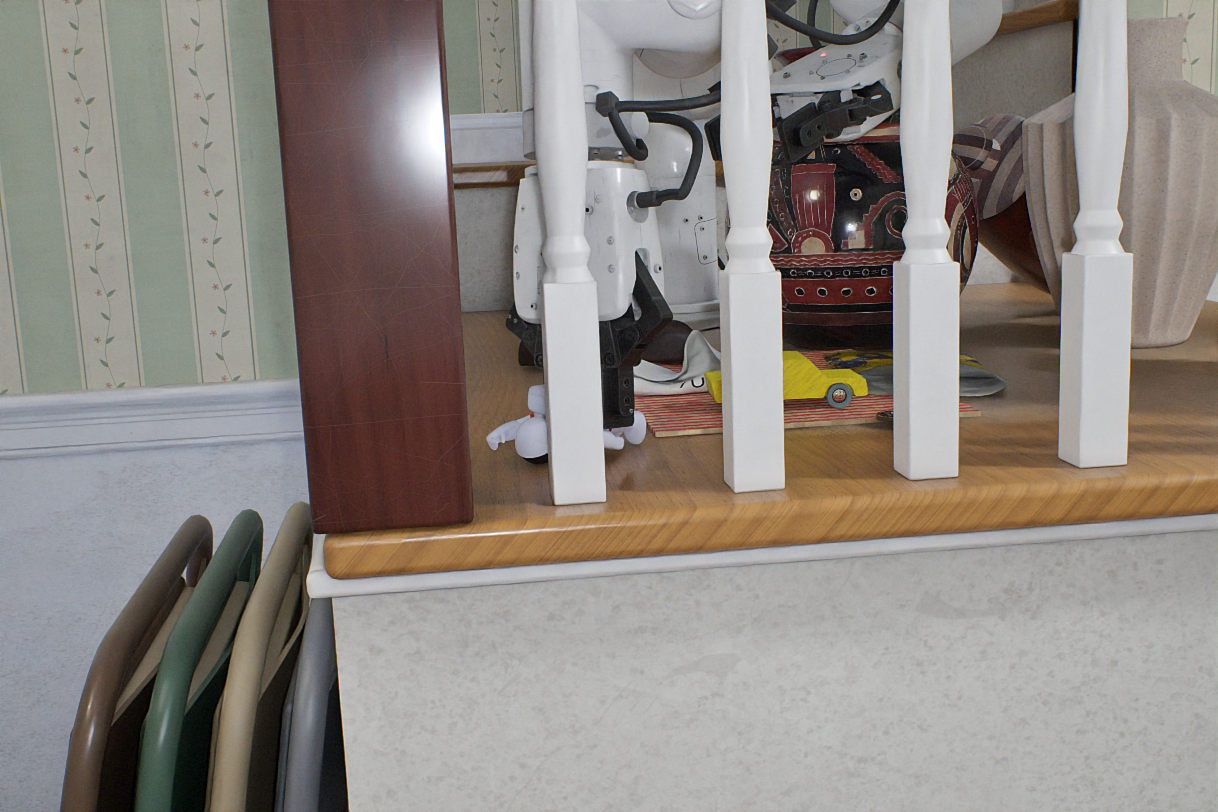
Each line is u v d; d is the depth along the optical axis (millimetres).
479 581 797
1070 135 1238
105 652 876
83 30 1596
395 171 728
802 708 850
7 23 1585
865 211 1250
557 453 796
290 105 716
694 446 946
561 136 765
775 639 840
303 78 714
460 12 2585
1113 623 866
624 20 876
